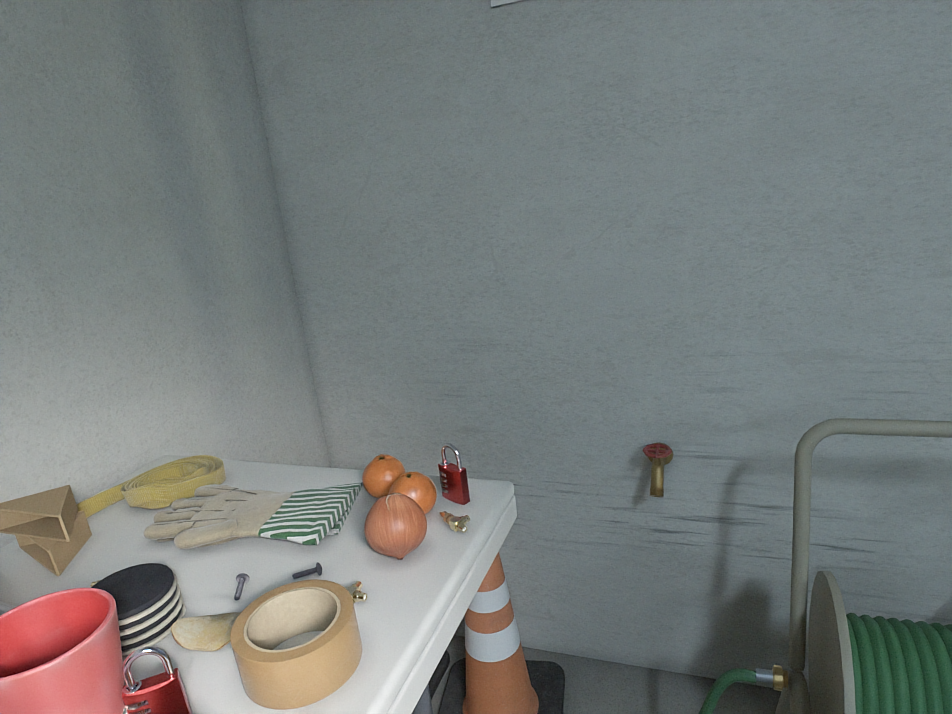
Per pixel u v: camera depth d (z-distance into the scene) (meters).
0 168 0.828
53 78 0.895
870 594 1.194
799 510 0.935
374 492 0.797
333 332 1.432
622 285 1.172
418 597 0.613
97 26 0.959
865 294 1.037
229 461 0.980
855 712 0.783
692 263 1.117
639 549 1.337
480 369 1.331
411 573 0.651
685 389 1.193
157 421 1.072
